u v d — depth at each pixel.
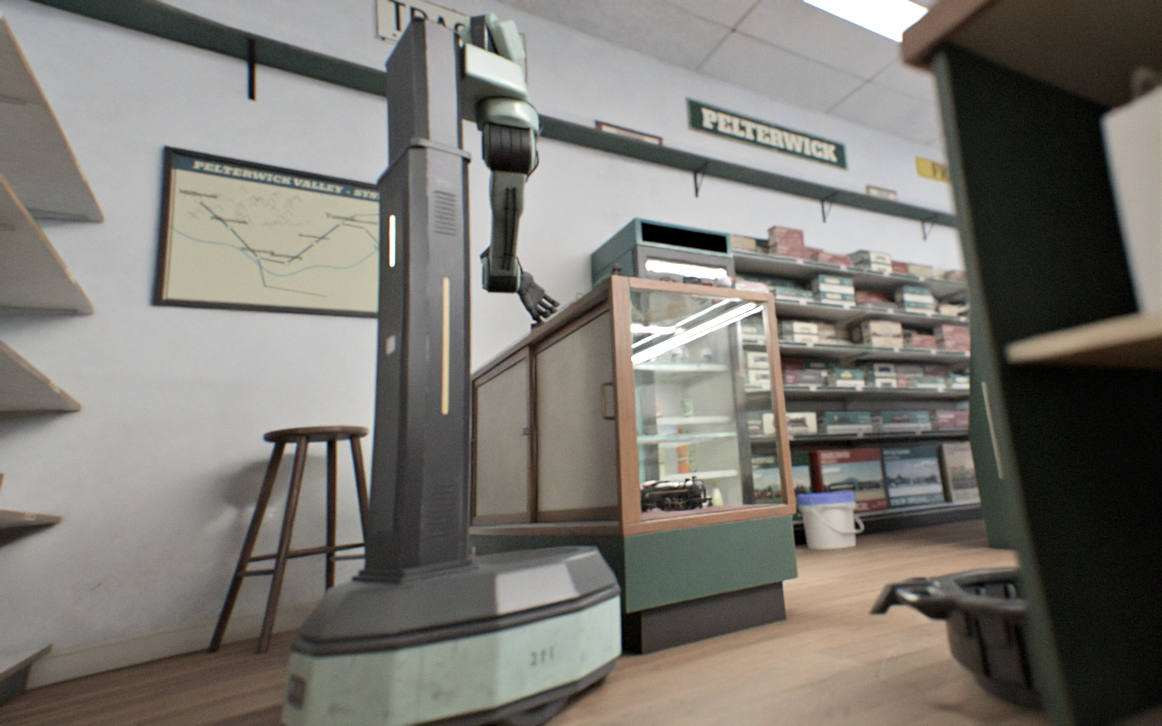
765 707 1.182
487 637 1.165
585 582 1.325
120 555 2.629
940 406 5.332
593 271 3.854
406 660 1.137
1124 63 0.944
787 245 4.415
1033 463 0.747
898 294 5.012
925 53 0.845
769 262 4.300
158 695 1.988
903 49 0.860
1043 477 0.751
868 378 4.803
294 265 3.090
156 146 2.957
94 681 2.387
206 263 2.933
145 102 2.978
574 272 3.830
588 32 4.250
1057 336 0.722
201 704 1.787
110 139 2.891
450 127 1.501
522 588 1.232
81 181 2.505
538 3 3.995
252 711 1.631
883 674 1.315
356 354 3.141
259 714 1.594
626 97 4.321
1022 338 0.793
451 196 1.449
